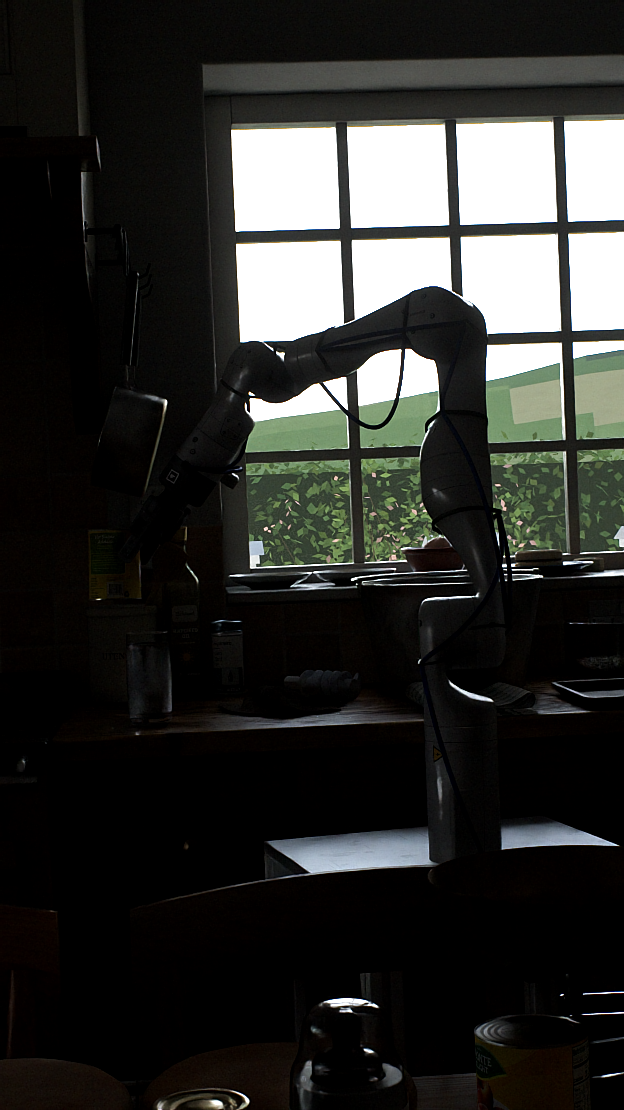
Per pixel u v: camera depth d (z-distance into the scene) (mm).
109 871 2643
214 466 2602
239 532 3470
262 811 2658
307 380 2544
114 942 2646
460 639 2253
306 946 1559
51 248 2860
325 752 2664
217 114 3445
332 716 2749
